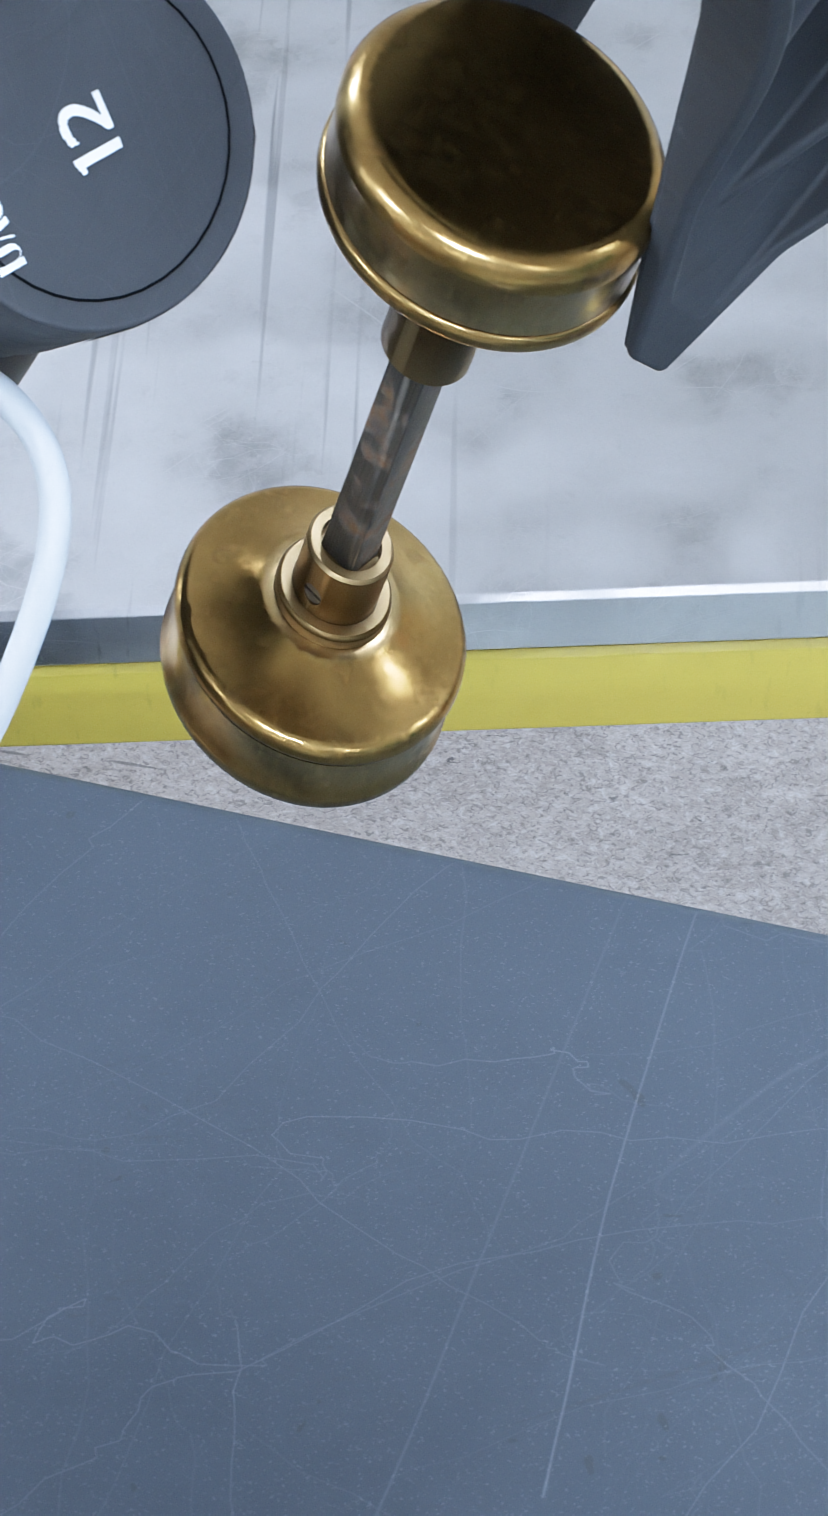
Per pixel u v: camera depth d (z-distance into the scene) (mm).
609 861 2259
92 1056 822
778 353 935
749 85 576
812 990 821
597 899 843
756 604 882
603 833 2274
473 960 833
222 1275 779
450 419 926
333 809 2303
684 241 611
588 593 882
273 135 1010
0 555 904
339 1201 790
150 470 921
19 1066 821
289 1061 817
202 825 867
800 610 882
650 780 2302
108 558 900
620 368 935
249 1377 762
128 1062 820
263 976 834
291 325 955
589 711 906
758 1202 783
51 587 616
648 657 894
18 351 635
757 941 832
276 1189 794
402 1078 812
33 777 881
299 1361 763
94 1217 792
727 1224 780
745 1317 763
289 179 996
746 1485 736
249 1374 762
